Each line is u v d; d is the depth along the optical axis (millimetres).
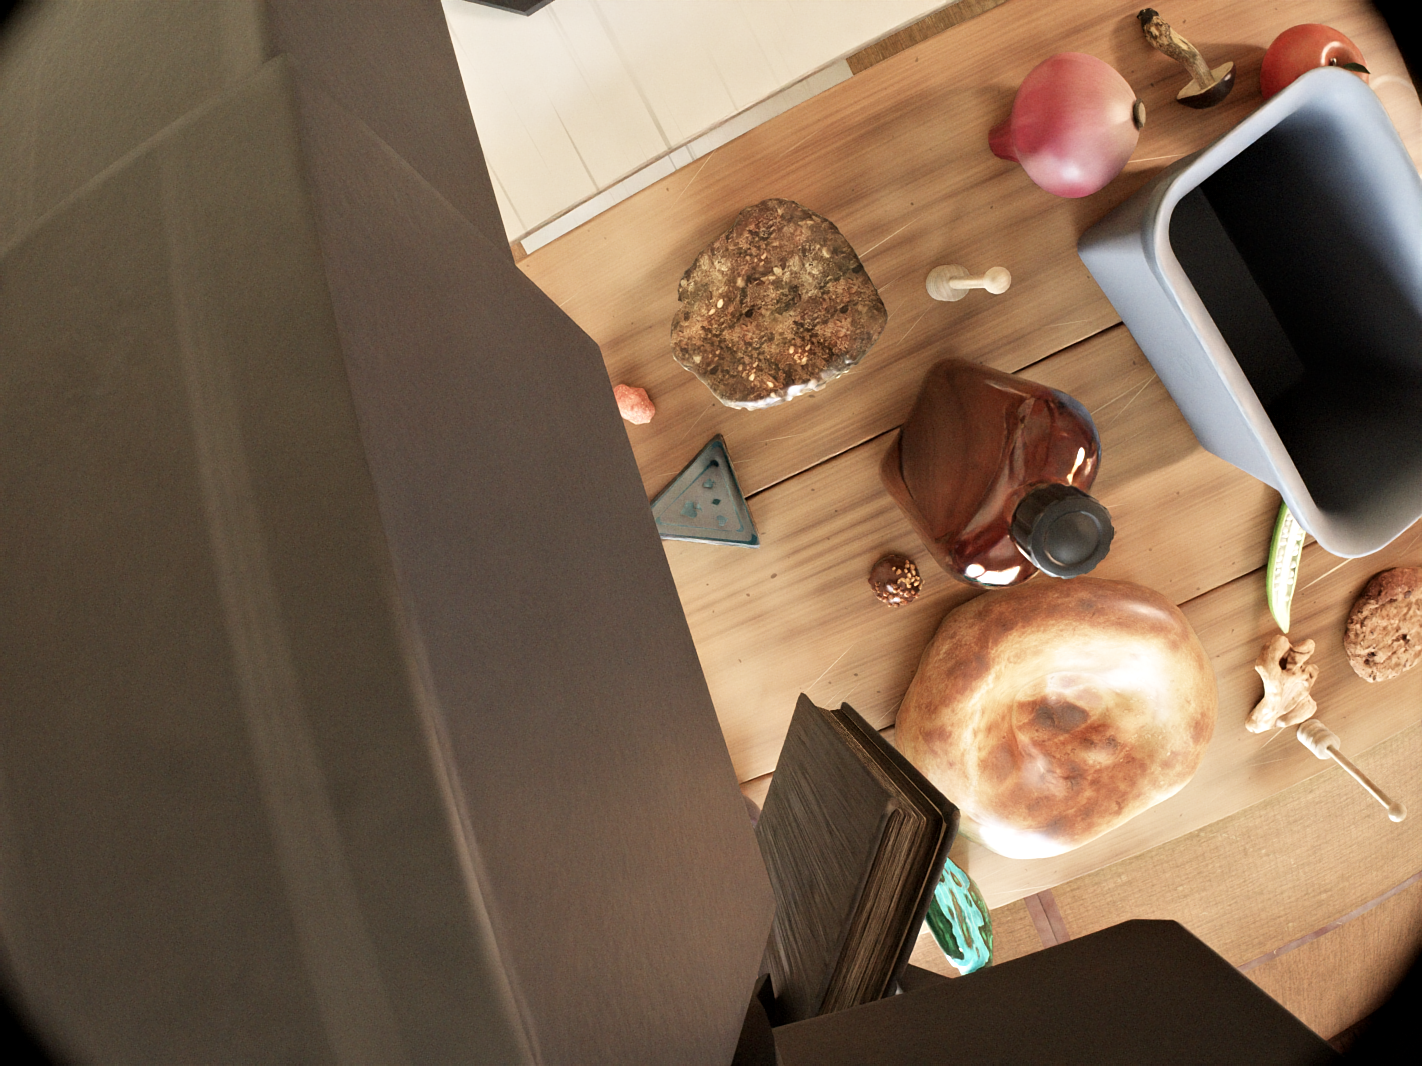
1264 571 471
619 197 1073
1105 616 441
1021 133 365
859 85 405
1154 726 480
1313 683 473
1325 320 377
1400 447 336
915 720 480
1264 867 1360
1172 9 377
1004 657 453
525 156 451
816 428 465
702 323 415
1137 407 447
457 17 428
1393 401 358
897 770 243
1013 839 501
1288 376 428
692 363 418
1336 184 308
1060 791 494
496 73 437
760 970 251
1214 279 416
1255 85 385
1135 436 452
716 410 466
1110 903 1405
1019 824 491
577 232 440
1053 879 556
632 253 442
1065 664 463
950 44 395
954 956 462
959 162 413
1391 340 338
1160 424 449
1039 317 436
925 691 471
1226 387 307
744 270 410
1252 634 485
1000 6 387
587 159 449
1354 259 328
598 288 449
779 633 509
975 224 423
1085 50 389
